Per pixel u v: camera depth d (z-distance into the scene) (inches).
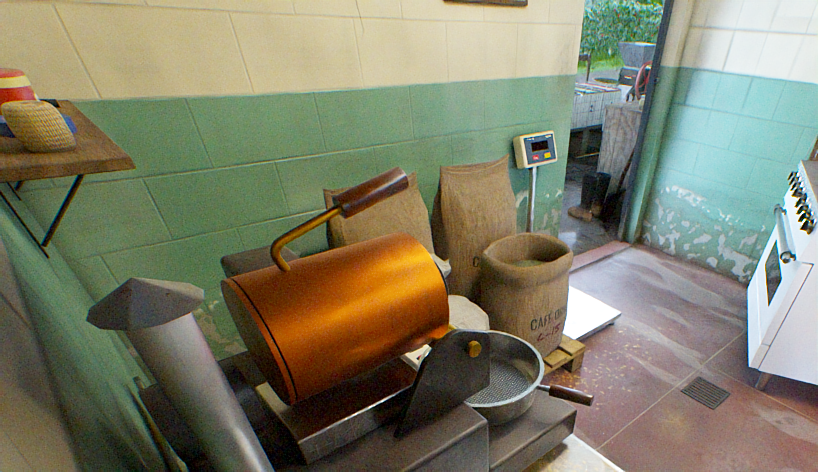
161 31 50.12
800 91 100.48
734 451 78.69
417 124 75.12
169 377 13.64
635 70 233.13
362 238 66.12
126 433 23.44
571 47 88.91
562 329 85.29
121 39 48.49
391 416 24.53
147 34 49.55
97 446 16.42
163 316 12.26
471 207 77.35
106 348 38.46
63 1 44.83
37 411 12.67
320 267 19.68
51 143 31.96
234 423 15.76
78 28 46.26
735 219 121.99
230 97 56.75
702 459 76.92
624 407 85.94
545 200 106.26
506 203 81.85
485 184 79.54
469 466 26.13
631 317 110.92
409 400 23.20
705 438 80.74
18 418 11.10
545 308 77.16
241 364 28.02
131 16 48.19
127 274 58.66
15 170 29.89
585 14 592.01
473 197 77.63
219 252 64.54
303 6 57.26
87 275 56.09
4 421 10.25
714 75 110.88
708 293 122.44
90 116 49.70
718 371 96.03
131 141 52.75
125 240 56.81
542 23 81.79
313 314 18.69
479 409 29.33
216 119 56.88
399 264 21.21
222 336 70.79
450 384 24.65
